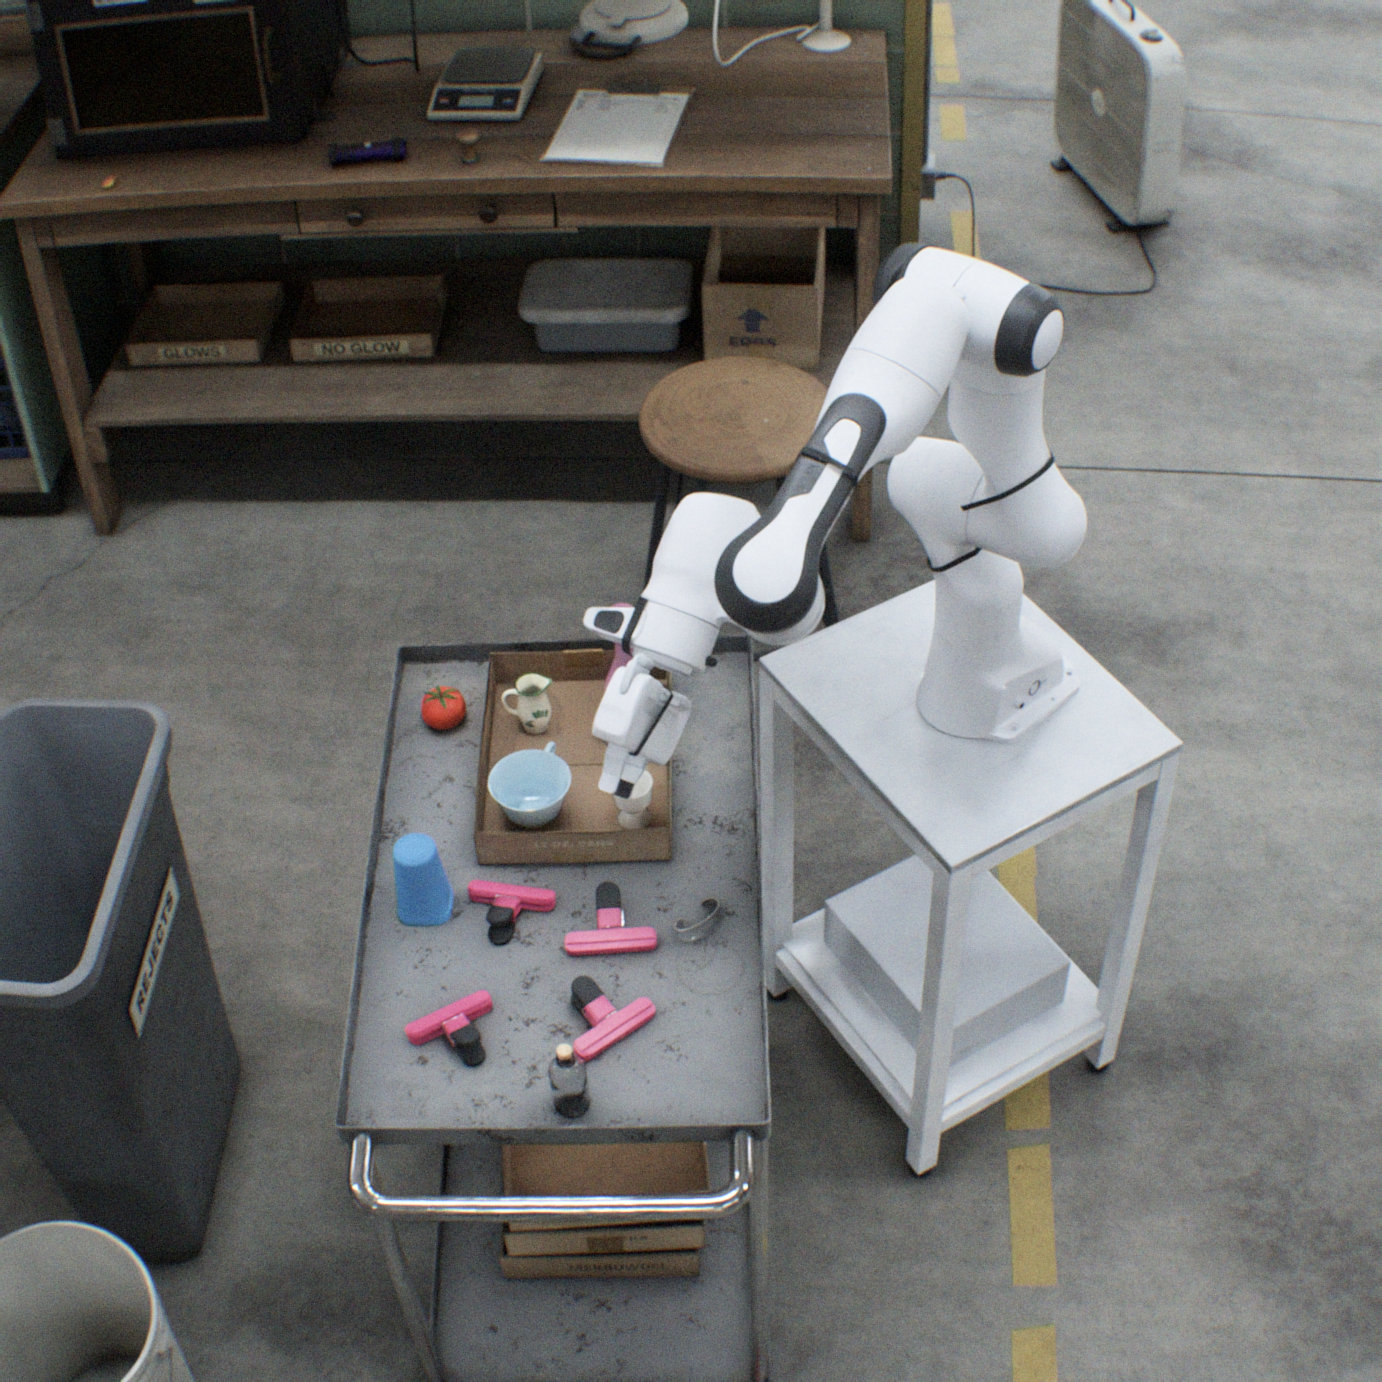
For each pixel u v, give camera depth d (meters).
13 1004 2.255
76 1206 2.703
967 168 5.061
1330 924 3.214
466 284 4.140
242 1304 2.758
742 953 2.189
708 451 3.171
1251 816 3.398
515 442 4.233
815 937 3.053
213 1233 2.848
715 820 2.333
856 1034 2.933
